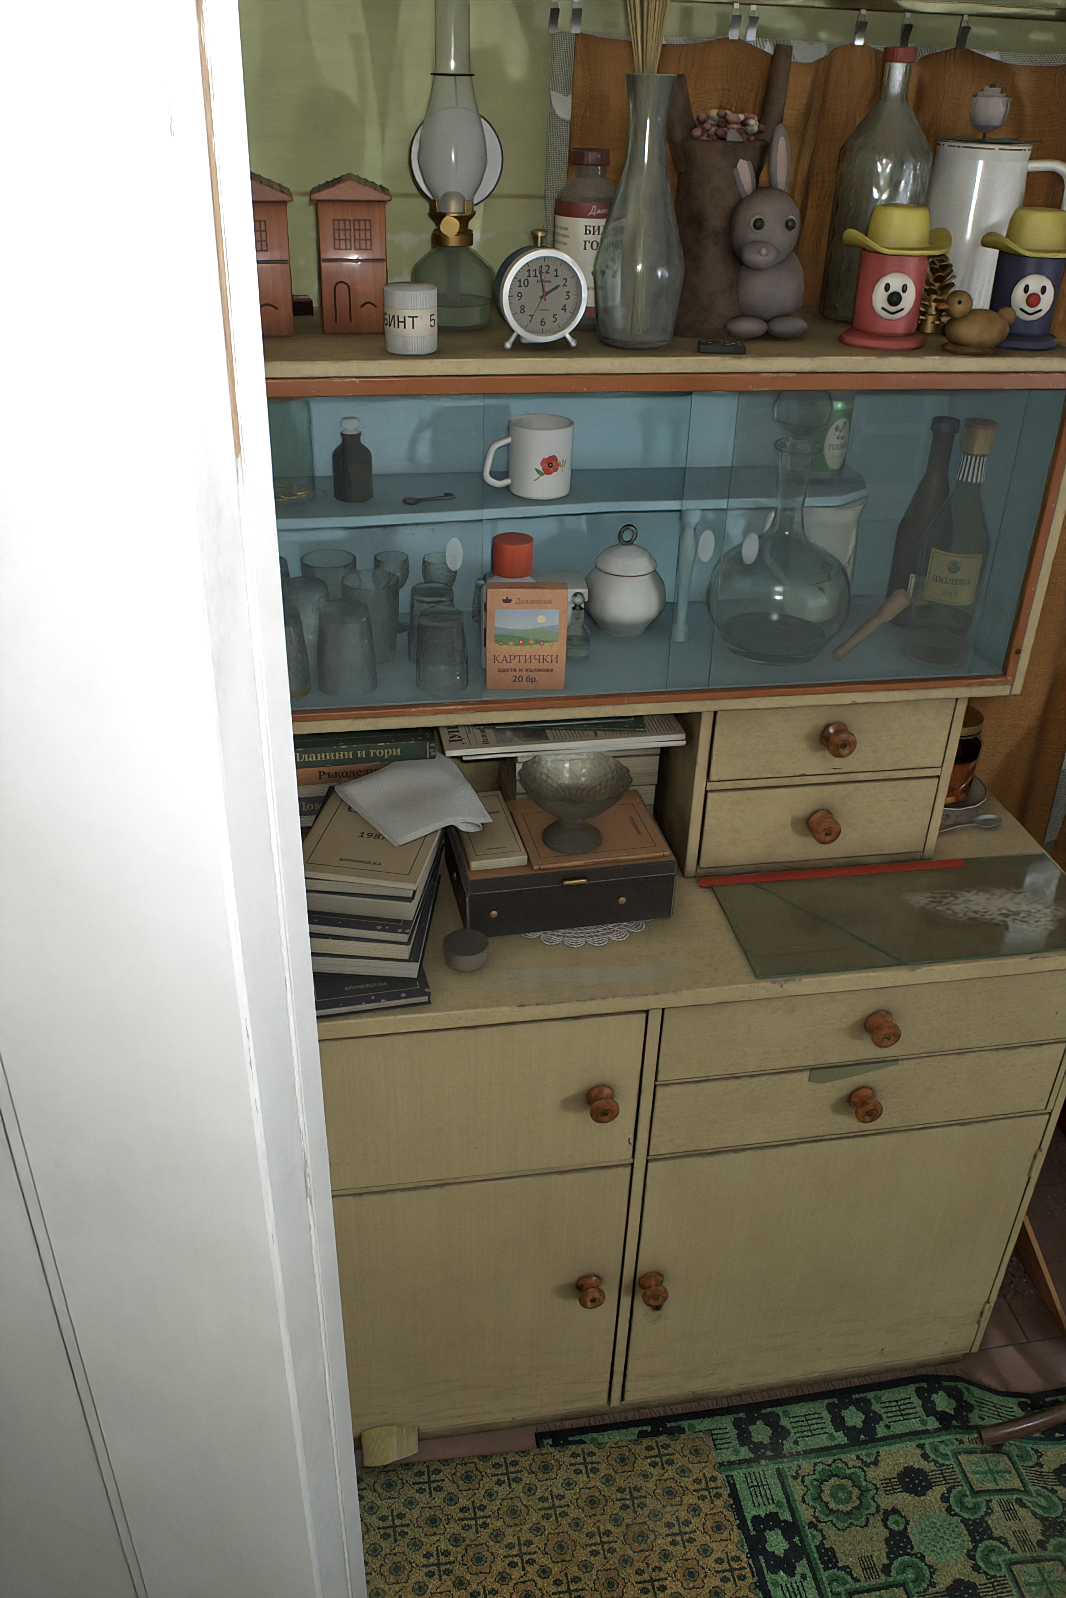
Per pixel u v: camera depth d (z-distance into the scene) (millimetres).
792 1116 1570
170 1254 463
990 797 1798
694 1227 1649
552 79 1355
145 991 394
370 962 1385
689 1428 1857
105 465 303
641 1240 1645
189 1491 553
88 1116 437
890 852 1632
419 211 1433
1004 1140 1666
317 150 1383
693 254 1277
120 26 250
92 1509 617
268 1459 514
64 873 380
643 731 1514
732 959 1462
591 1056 1460
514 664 1403
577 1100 1493
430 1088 1443
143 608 320
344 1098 1429
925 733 1544
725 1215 1647
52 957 401
